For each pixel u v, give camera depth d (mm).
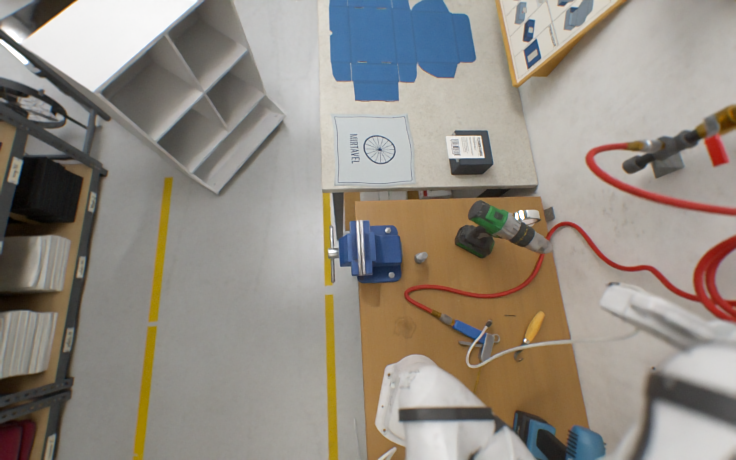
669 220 602
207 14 1418
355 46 1047
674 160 573
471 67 1075
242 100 1763
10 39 1286
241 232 1748
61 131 1796
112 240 1670
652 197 429
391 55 1052
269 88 2000
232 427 1504
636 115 660
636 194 439
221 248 1715
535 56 860
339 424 1551
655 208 628
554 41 808
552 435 703
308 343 1633
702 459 179
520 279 897
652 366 646
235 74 1788
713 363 201
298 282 1708
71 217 1565
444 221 920
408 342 822
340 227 1488
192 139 1675
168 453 1453
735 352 199
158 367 1539
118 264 1643
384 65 1039
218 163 1820
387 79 1025
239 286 1673
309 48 2109
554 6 812
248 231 1753
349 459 1517
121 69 1025
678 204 418
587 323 813
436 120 1007
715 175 526
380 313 835
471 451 420
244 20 2116
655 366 640
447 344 831
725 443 175
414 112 1006
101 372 1510
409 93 1023
